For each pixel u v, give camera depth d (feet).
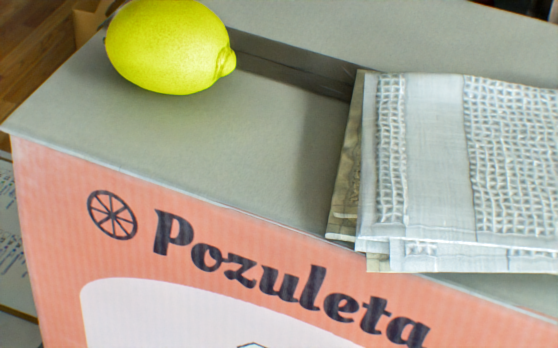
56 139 2.127
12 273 3.689
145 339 2.478
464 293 1.856
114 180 2.099
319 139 2.168
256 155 2.115
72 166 2.137
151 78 2.149
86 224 2.256
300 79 2.342
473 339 1.928
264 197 2.014
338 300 2.036
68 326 2.606
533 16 8.099
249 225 1.999
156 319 2.394
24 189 2.284
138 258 2.255
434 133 2.074
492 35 2.523
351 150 2.068
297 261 2.009
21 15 10.339
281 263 2.037
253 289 2.142
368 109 2.138
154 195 2.071
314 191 2.036
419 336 1.995
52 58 9.767
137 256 2.251
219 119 2.204
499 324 1.867
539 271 1.815
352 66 2.390
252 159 2.104
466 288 1.853
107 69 2.331
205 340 2.360
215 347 2.360
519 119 2.115
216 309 2.254
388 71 2.381
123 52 2.140
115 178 2.093
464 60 2.430
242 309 2.209
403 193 1.920
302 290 2.067
